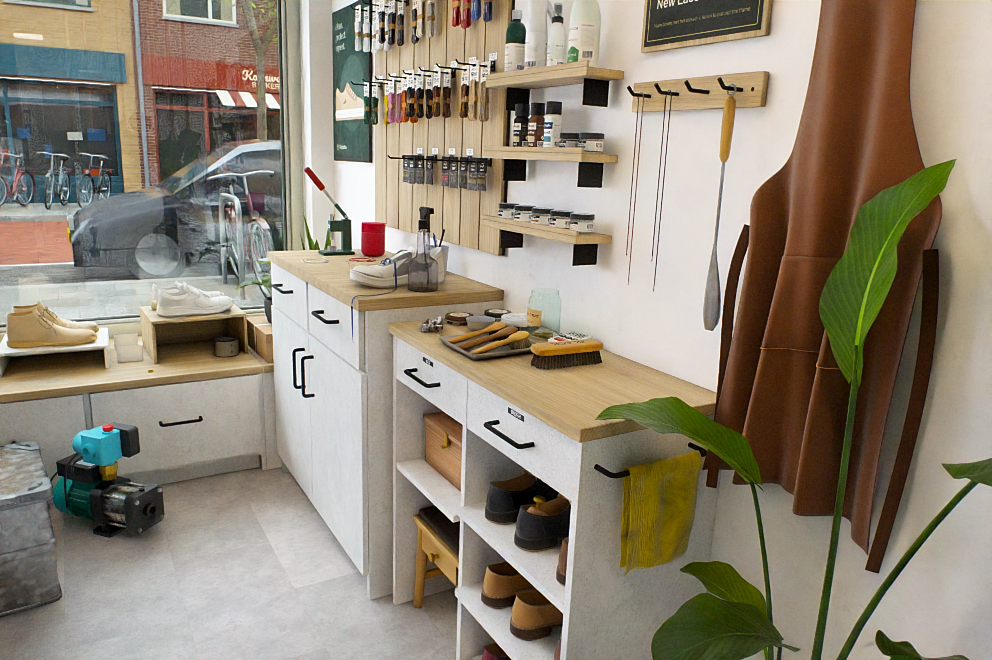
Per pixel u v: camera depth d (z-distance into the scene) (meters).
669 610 1.435
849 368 0.964
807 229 1.128
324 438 2.266
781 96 1.226
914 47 1.025
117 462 2.379
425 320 1.923
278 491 2.730
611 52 1.590
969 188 0.980
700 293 1.430
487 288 2.092
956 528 1.036
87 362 2.734
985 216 0.966
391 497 2.044
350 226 2.665
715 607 1.006
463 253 2.277
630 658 1.406
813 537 1.251
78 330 2.663
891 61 0.998
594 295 1.723
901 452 1.043
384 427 1.981
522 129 1.811
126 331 3.110
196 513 2.537
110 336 3.082
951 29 0.979
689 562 1.432
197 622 1.951
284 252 2.666
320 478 2.350
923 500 1.076
